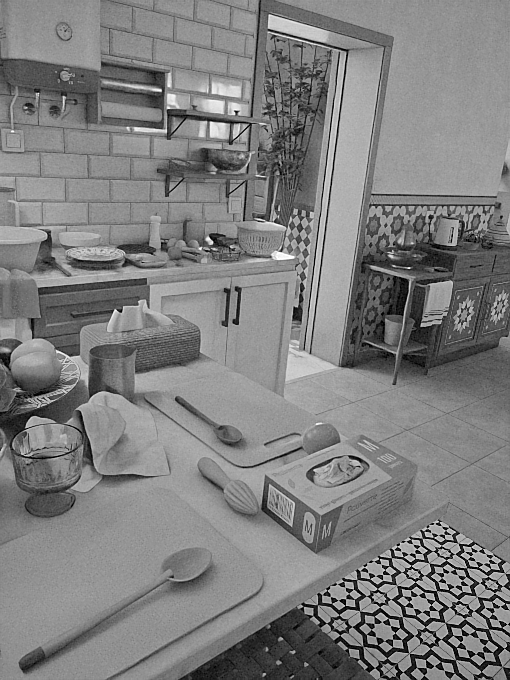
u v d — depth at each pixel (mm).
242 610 636
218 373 1272
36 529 733
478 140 4212
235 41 2660
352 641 1756
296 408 1127
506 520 2424
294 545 747
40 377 1017
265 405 1127
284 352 2797
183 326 1313
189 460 920
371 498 787
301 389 3543
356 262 3716
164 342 1261
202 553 692
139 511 778
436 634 1810
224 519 785
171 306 2291
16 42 1900
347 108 3565
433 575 2065
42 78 1961
